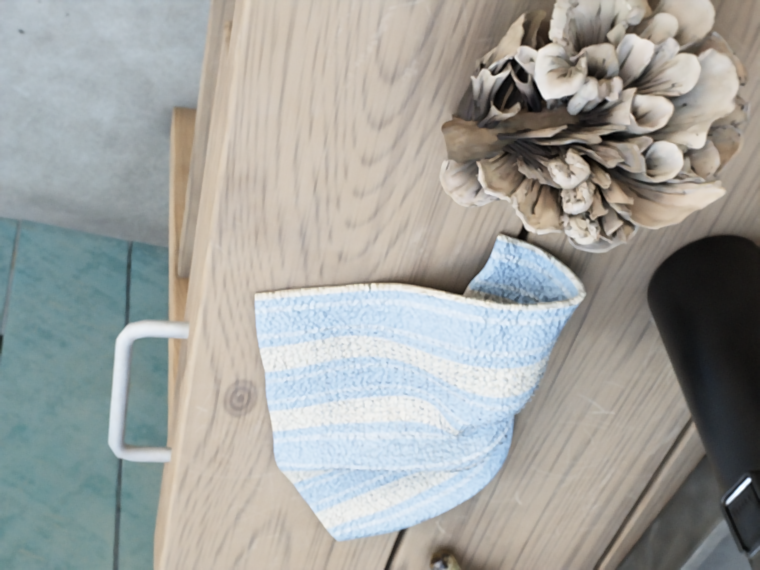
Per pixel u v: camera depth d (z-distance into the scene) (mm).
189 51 1307
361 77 426
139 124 1370
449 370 514
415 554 680
